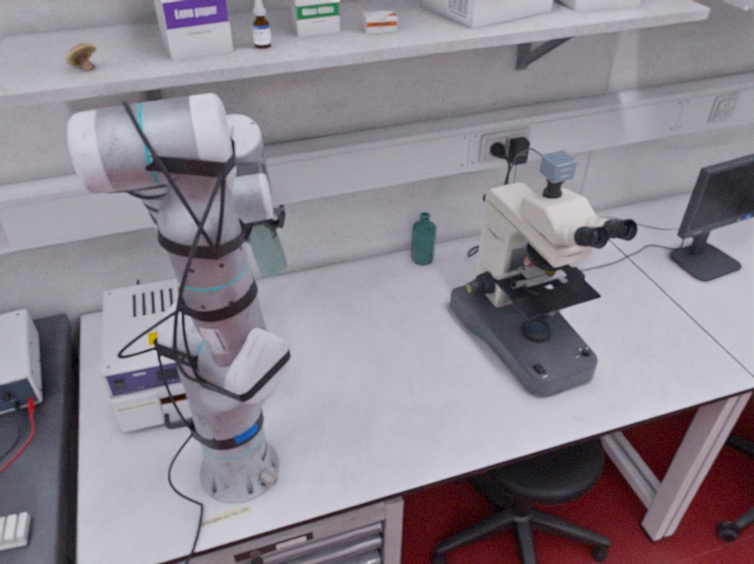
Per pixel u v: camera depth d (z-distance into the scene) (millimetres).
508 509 1938
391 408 1453
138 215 1494
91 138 751
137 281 1578
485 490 2014
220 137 770
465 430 1406
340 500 1276
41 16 1255
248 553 1316
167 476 1206
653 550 1984
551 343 1521
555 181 1298
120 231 1506
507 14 1301
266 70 1148
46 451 1331
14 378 1355
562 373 1449
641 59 1764
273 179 1547
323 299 1739
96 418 1433
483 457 1352
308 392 1489
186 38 1135
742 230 1981
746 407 2411
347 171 1599
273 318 1682
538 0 1324
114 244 1604
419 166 1657
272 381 1061
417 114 1649
